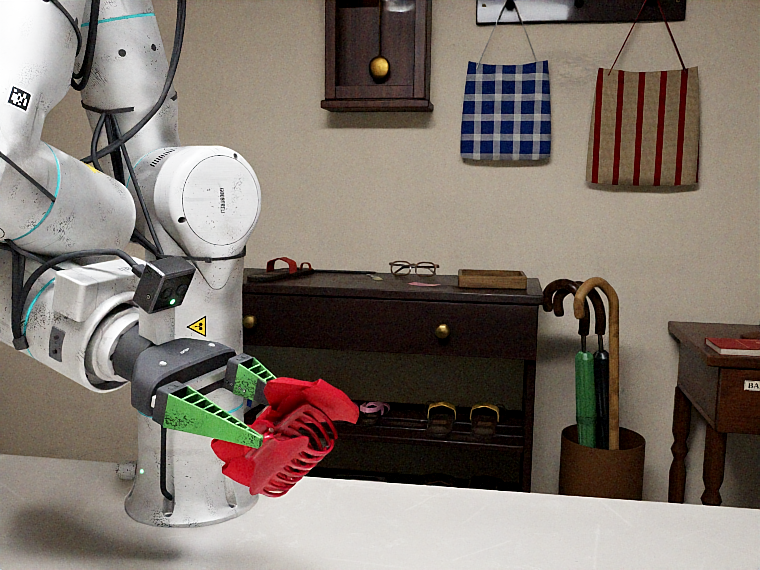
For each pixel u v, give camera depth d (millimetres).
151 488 850
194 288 818
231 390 683
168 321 664
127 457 2263
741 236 1874
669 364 1945
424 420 1913
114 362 660
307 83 2018
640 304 1939
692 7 1826
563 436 1830
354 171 2026
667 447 1974
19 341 672
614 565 763
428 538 817
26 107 624
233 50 2042
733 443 1943
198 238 797
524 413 1767
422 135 1981
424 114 1973
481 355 1694
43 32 640
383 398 2095
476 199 1978
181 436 837
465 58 1936
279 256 2095
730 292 1896
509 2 1851
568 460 1805
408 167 1999
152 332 653
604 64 1878
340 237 2057
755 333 1682
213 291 829
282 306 1763
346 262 2063
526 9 1877
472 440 1763
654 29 1847
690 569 757
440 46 1944
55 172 657
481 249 1993
